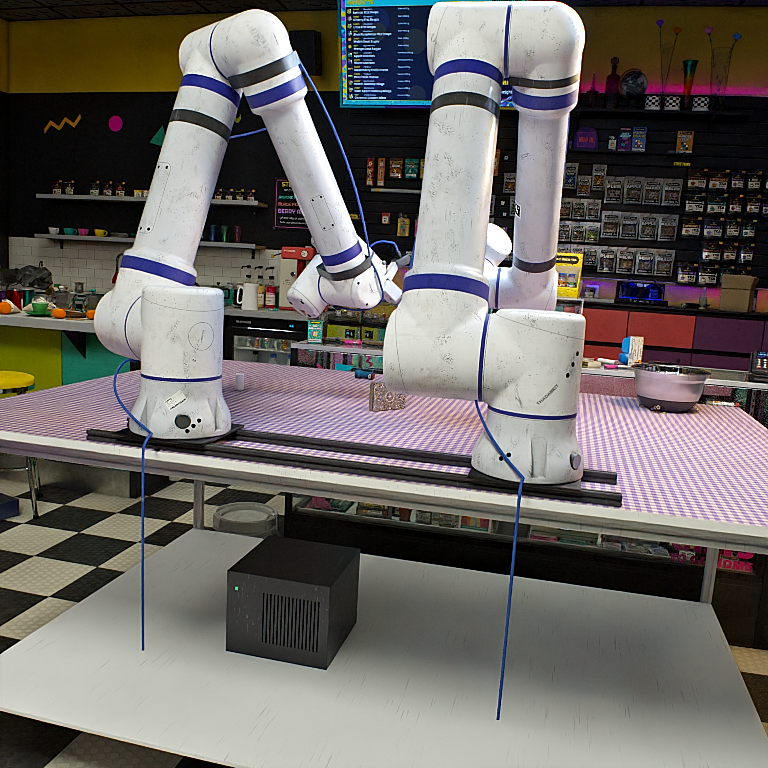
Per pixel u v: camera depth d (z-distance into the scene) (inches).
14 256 240.80
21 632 95.63
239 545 106.82
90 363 150.02
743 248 187.85
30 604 103.46
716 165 188.71
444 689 72.78
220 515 119.42
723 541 47.57
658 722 68.98
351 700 69.97
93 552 123.22
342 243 66.61
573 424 50.72
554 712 69.83
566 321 48.53
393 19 185.58
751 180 185.36
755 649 102.85
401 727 66.21
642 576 105.22
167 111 221.90
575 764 62.29
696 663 80.37
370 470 52.60
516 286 67.97
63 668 72.01
